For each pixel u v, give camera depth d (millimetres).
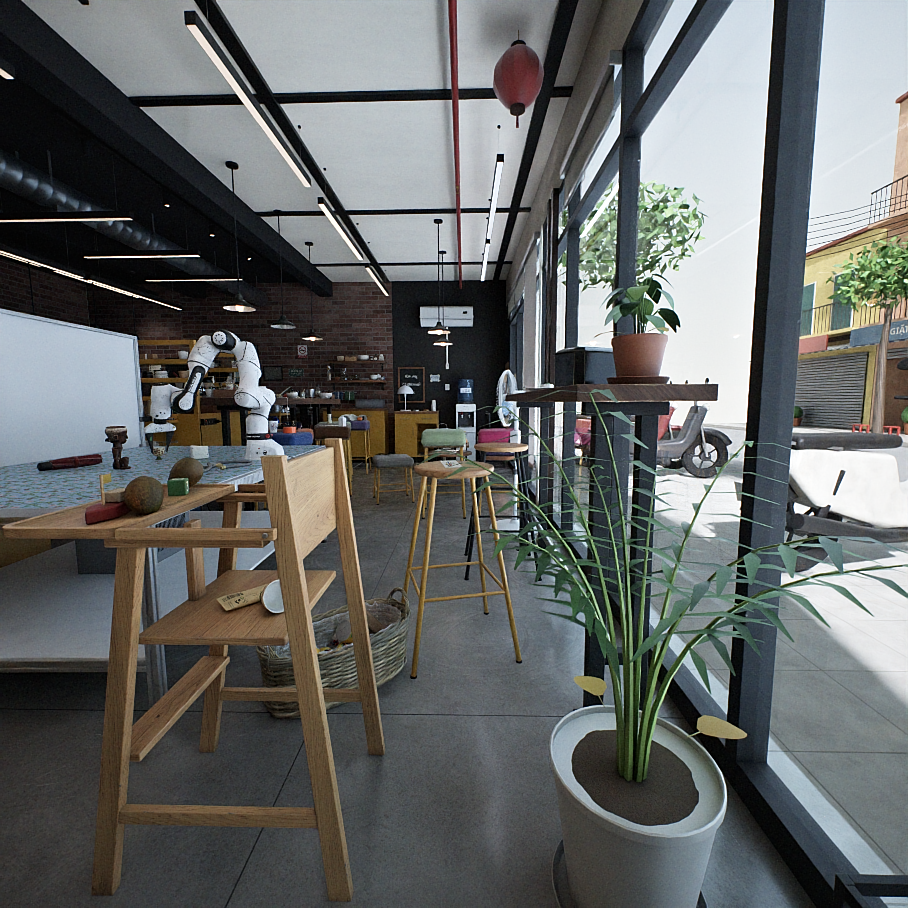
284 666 1397
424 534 3434
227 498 1214
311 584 1137
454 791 1170
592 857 803
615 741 967
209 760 1276
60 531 819
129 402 3076
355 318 7578
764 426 1068
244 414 3797
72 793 1170
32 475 1930
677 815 795
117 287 4913
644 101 1741
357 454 7415
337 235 5421
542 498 3027
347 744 1333
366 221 5004
